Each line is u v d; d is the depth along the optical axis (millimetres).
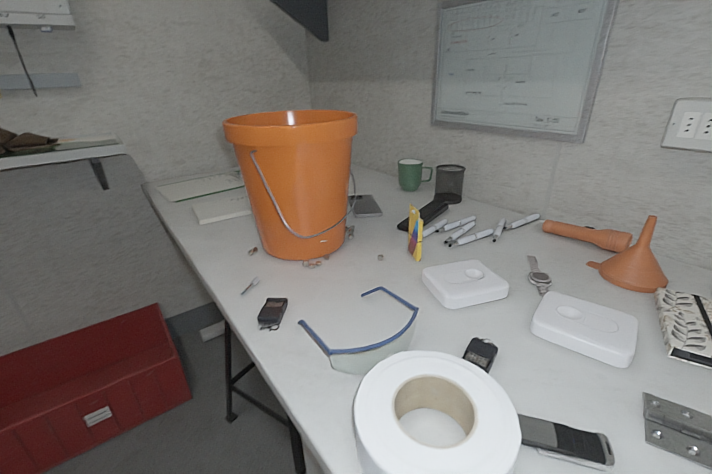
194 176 1361
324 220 690
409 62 1096
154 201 1099
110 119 1207
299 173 620
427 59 1038
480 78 918
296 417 395
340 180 679
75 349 1356
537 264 679
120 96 1203
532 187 889
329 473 349
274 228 687
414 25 1041
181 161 1385
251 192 673
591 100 724
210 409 1260
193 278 1573
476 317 543
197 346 1557
